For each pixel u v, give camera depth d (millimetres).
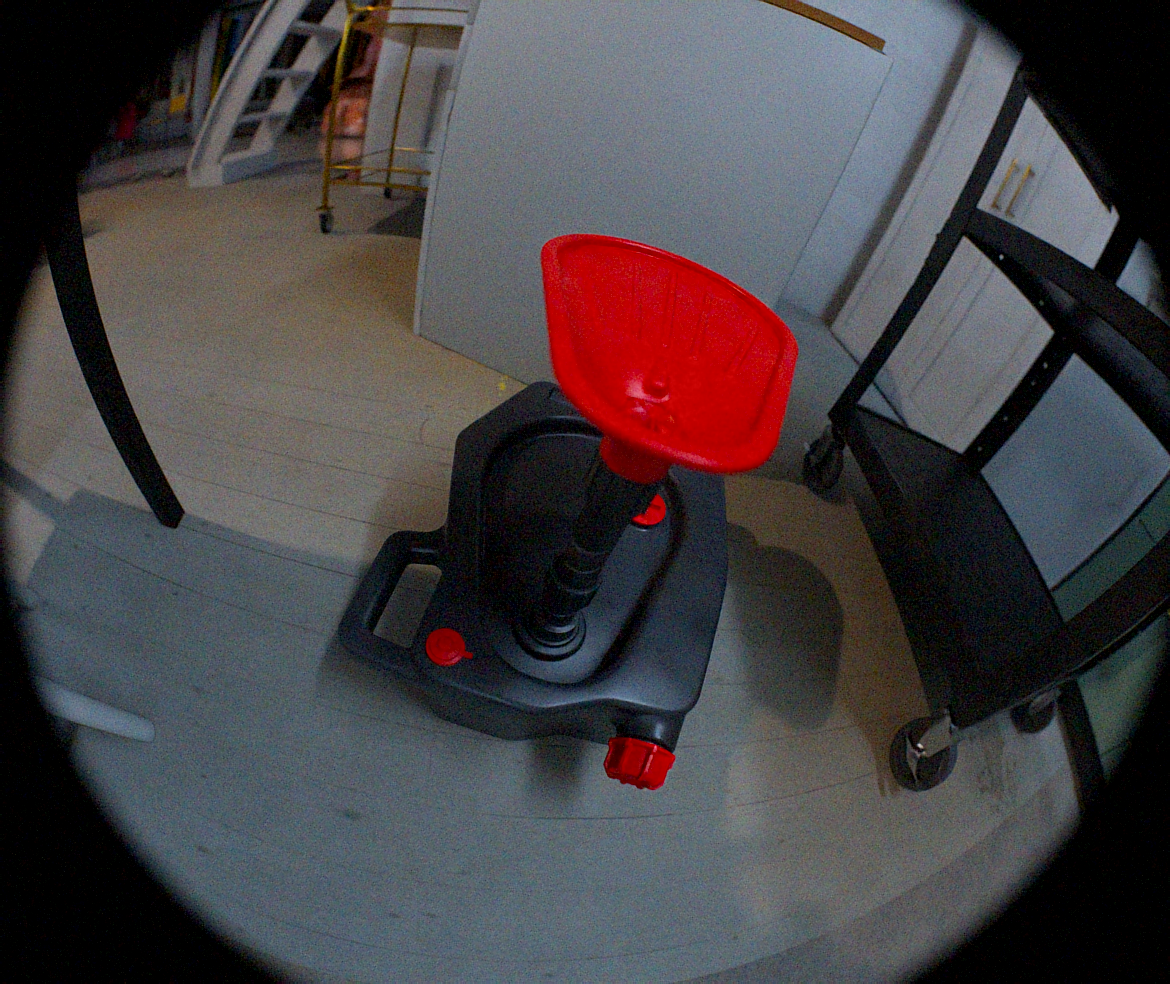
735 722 477
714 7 327
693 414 225
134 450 305
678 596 386
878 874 332
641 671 324
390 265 1067
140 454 317
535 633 351
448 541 358
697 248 566
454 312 785
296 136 3118
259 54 990
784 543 736
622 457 207
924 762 411
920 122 1232
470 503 391
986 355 1044
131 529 367
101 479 380
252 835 228
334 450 586
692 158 485
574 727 371
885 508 632
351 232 1197
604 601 404
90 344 207
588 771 396
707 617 378
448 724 391
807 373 1375
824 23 291
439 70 1214
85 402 435
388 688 395
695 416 224
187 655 316
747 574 659
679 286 328
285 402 616
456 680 278
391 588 339
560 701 290
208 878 170
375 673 401
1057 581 709
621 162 521
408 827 301
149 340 595
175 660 305
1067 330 592
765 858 350
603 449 217
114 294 650
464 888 272
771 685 527
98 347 219
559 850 326
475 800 342
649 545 461
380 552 346
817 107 376
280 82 3815
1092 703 482
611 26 385
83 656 235
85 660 234
